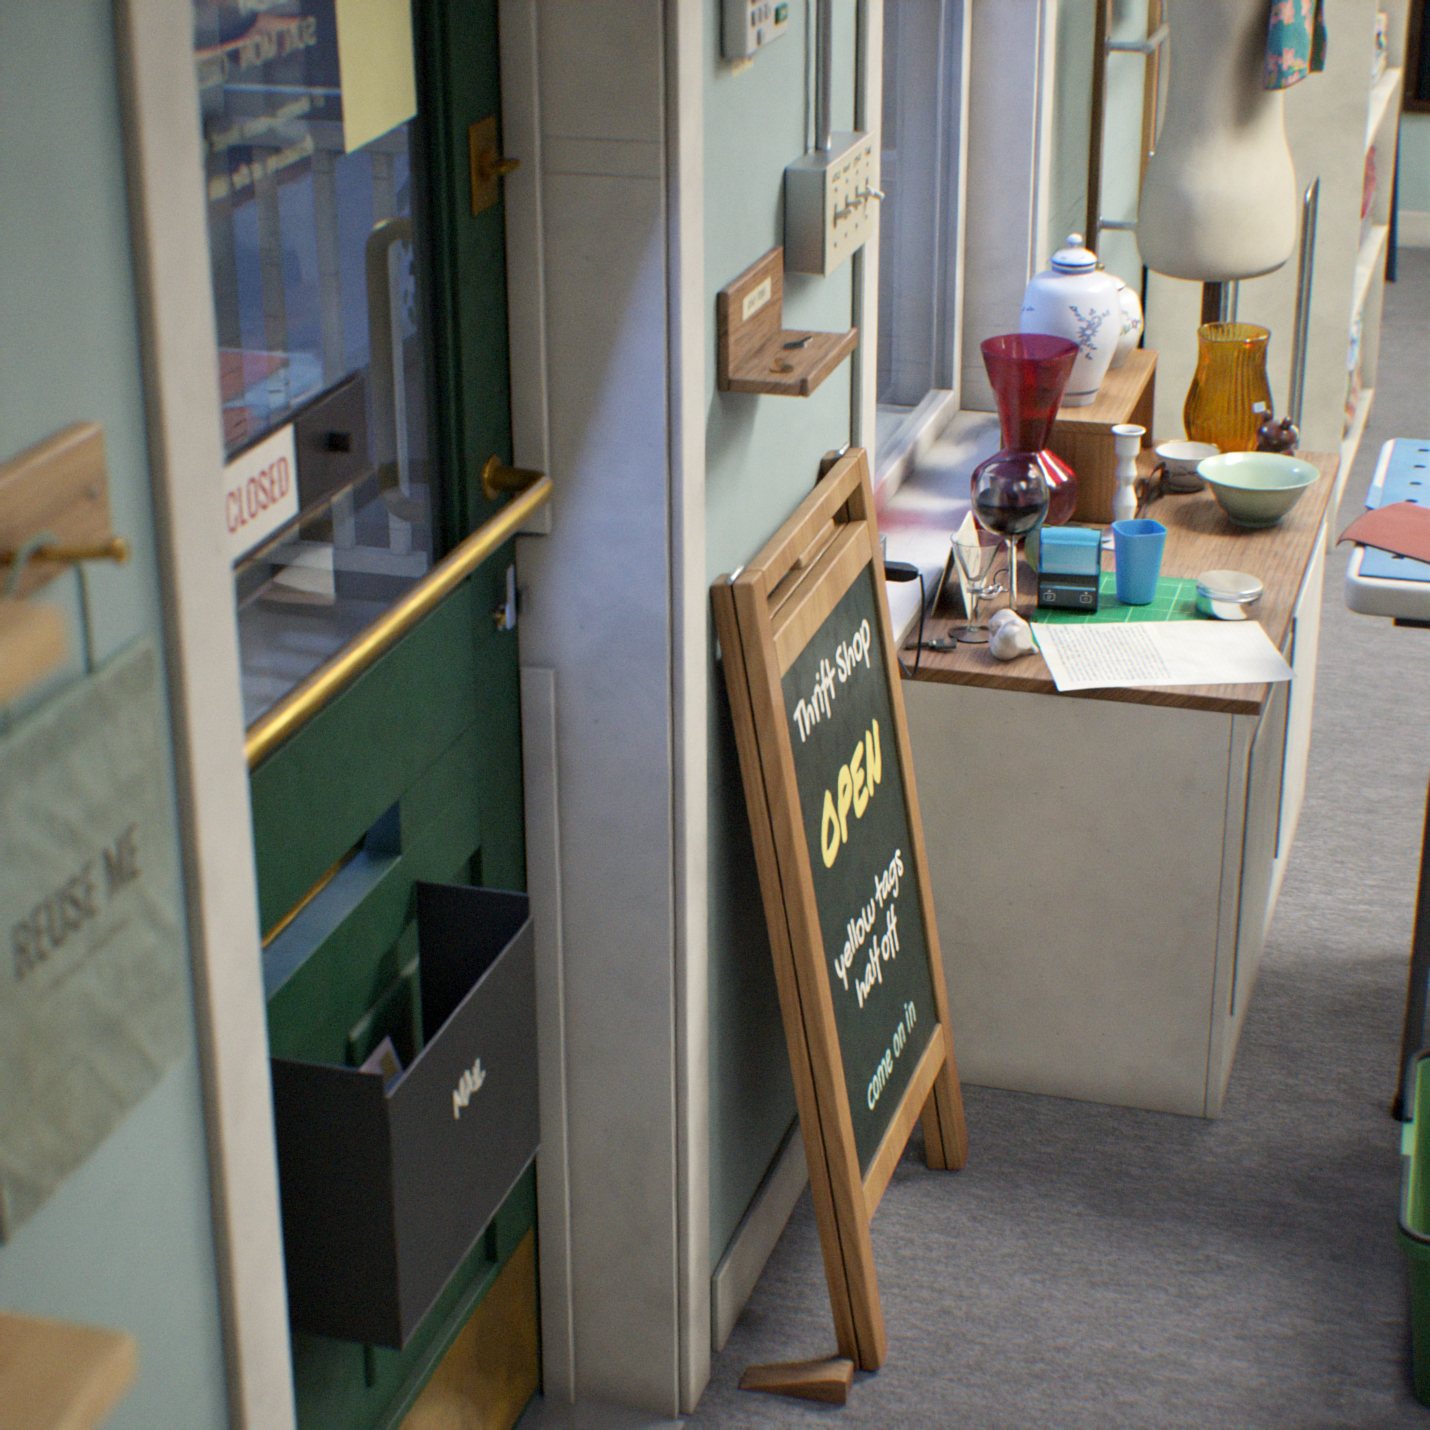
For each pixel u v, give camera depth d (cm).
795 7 296.3
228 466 217.1
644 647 277.2
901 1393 315.1
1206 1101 367.7
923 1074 340.3
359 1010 254.3
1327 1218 346.8
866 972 321.3
